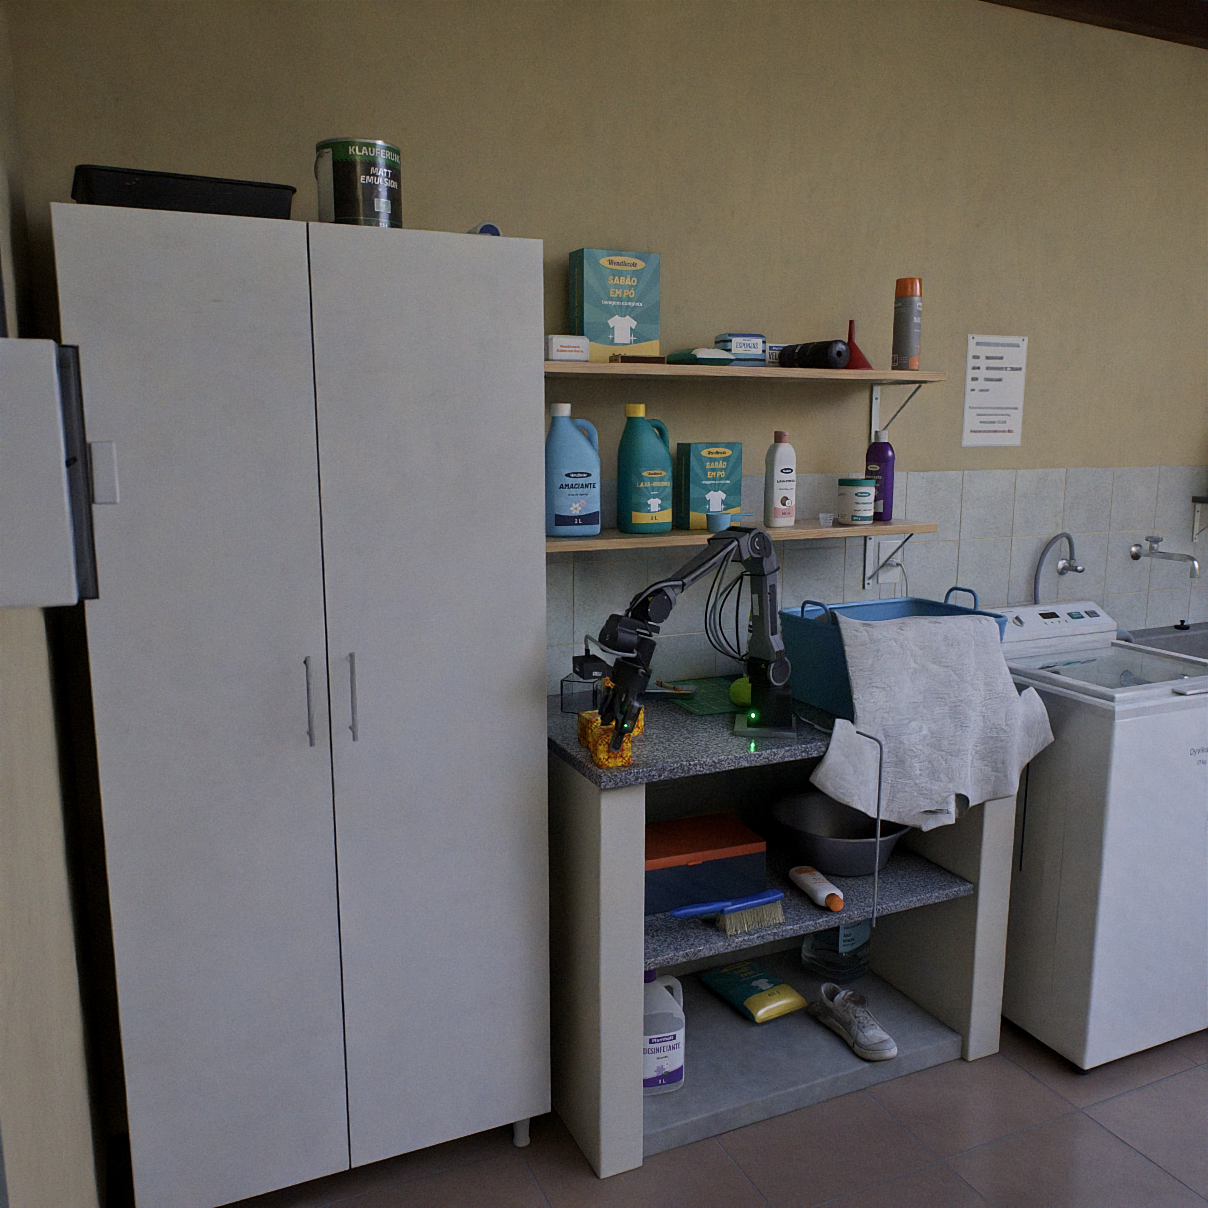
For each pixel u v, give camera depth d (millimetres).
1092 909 2382
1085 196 2989
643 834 2050
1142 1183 2128
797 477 2733
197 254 1668
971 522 3000
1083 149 2959
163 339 1667
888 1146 2238
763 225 2579
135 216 1624
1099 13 2825
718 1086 2345
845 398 2758
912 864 2578
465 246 1841
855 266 2707
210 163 2057
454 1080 2088
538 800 2068
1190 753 2415
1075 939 2433
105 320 1629
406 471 1859
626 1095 2130
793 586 2781
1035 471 3071
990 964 2510
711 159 2495
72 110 1949
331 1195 2095
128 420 1664
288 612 1813
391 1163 2186
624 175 2411
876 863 2199
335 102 2133
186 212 1652
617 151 2396
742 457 2657
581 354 2203
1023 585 3122
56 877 1572
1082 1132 2282
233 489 1745
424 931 2011
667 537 2326
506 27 2250
